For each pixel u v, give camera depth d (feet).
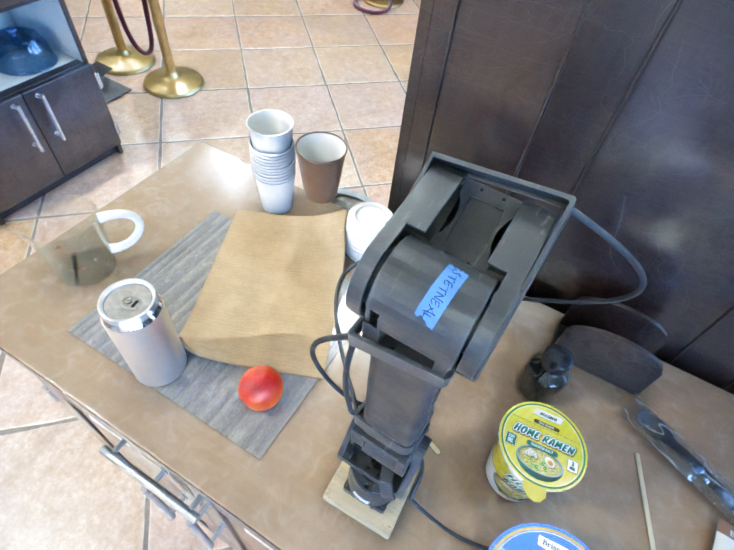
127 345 1.762
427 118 2.258
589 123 1.894
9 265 5.778
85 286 2.359
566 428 1.745
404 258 0.863
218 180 2.940
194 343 2.164
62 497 4.258
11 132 5.695
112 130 6.870
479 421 2.096
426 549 1.763
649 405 2.224
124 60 8.703
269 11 10.829
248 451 1.919
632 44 1.651
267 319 2.306
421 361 0.958
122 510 4.232
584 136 1.937
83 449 4.525
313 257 2.557
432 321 0.827
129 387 2.052
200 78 8.671
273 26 10.385
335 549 1.736
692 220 1.938
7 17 6.259
